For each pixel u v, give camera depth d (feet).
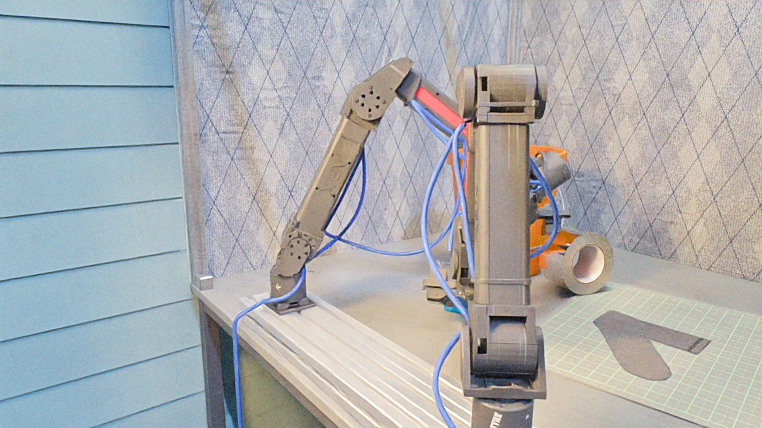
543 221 3.474
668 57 4.121
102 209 3.474
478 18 4.952
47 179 3.255
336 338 2.696
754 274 3.837
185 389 4.025
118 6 3.320
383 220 4.708
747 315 3.242
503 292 1.763
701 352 2.780
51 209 3.290
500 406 1.721
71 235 3.387
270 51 3.825
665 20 4.105
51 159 3.253
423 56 4.650
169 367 3.927
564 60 4.843
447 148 2.068
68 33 3.193
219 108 3.681
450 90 4.905
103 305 3.571
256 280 3.839
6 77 3.043
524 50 5.177
